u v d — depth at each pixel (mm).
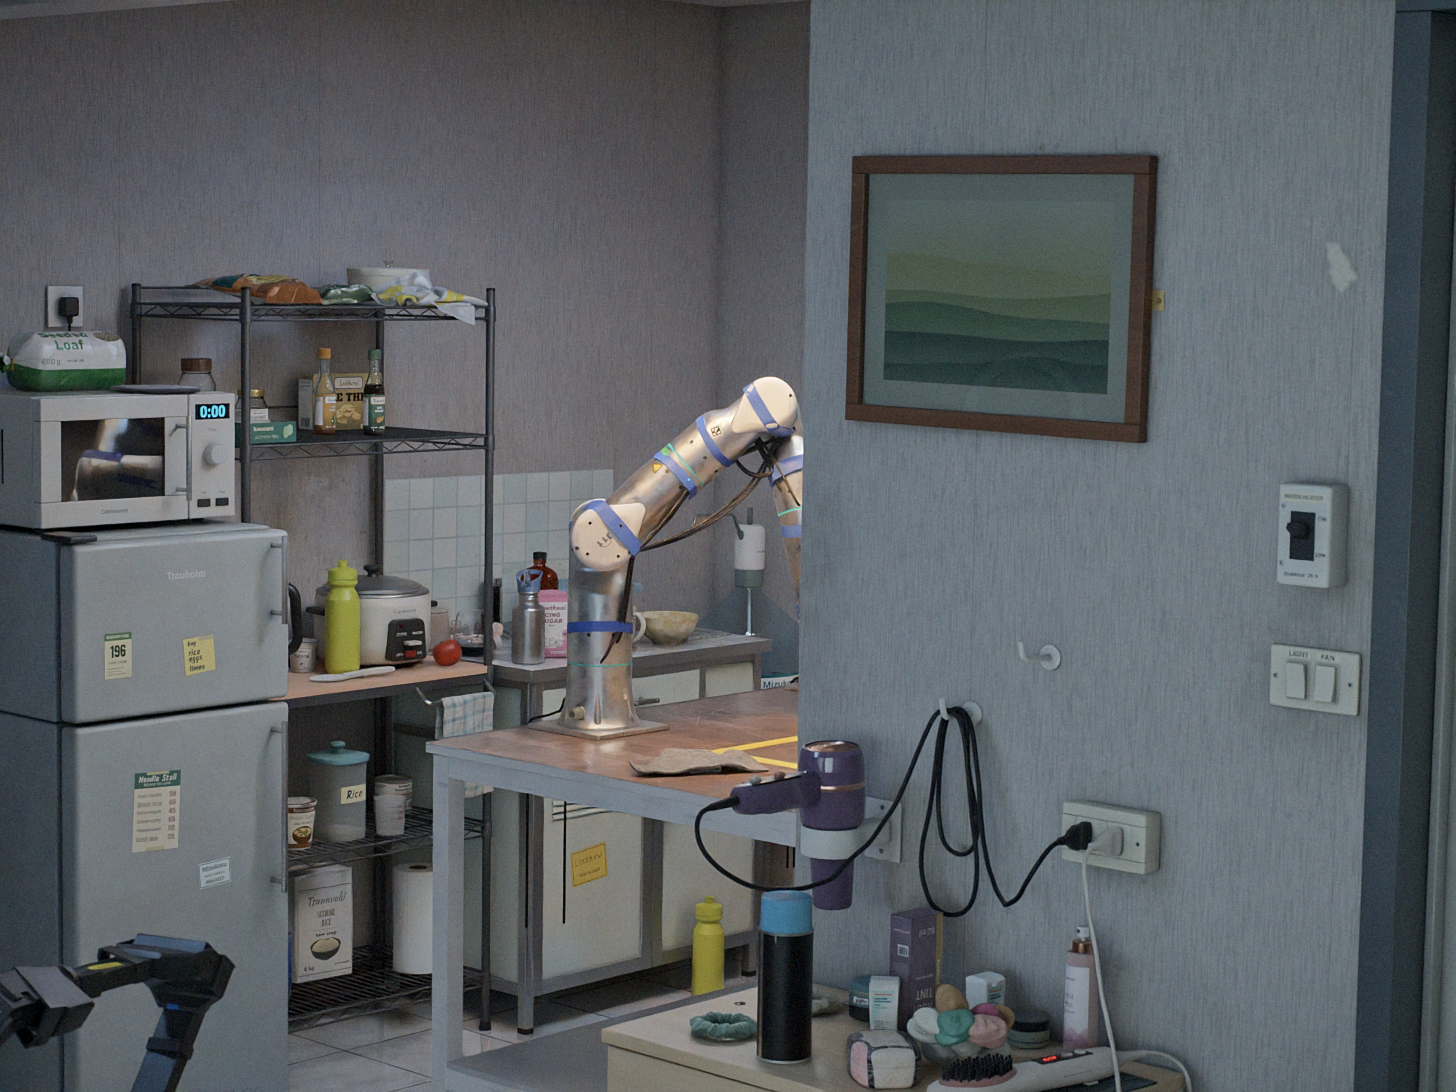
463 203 6566
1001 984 3478
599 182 6886
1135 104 3338
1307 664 3213
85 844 5217
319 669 6092
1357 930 3202
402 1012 6401
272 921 5557
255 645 5472
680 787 4767
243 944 5508
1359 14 3129
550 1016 6388
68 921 5233
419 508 6539
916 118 3563
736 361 7196
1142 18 3324
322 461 6317
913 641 3619
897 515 3624
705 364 7215
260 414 5948
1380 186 3124
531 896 6189
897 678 3641
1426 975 3216
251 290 5746
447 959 5181
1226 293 3268
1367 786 3175
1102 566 3411
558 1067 5173
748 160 7126
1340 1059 3227
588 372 6909
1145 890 3397
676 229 7098
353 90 6299
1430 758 3193
